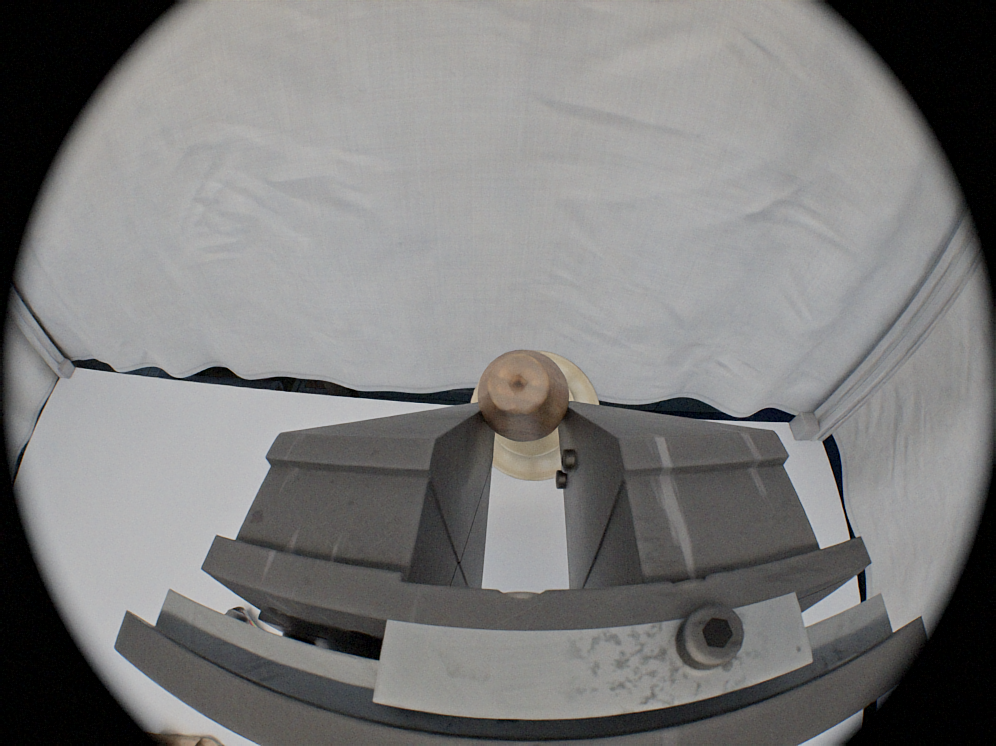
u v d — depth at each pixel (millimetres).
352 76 147
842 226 189
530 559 290
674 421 61
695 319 286
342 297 283
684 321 288
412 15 124
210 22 99
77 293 252
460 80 159
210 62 123
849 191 168
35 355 292
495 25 133
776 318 279
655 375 349
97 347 331
